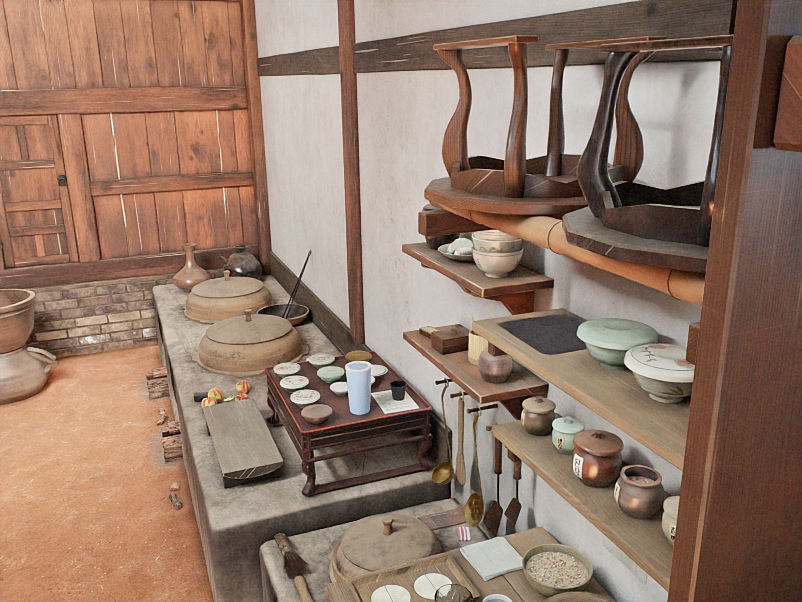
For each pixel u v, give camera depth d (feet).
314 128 12.019
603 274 5.215
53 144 14.867
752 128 1.743
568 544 6.128
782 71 1.708
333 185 11.390
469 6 6.573
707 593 2.175
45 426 12.791
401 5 8.012
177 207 16.199
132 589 8.654
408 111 8.200
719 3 3.905
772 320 1.956
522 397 6.393
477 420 6.973
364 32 9.219
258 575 7.750
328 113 11.156
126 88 15.034
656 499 4.464
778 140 1.726
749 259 1.856
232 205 16.639
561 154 4.879
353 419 7.983
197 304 13.752
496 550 6.010
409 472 8.325
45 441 12.256
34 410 13.422
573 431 5.242
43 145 14.846
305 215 13.348
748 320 1.918
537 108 5.745
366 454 8.795
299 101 12.721
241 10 15.357
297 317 13.148
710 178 2.678
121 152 15.460
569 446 5.274
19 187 14.895
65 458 11.692
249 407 9.422
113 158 15.423
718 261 1.886
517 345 4.946
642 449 5.049
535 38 3.682
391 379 9.024
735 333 1.911
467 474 7.919
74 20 14.457
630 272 3.153
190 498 10.515
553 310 5.668
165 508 10.283
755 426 2.051
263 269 16.869
